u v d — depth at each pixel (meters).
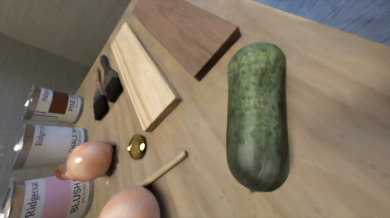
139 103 0.243
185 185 0.176
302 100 0.127
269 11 0.163
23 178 0.380
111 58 0.408
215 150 0.164
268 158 0.093
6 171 0.367
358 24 0.687
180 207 0.173
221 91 0.176
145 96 0.237
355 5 0.709
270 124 0.098
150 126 0.218
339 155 0.106
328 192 0.105
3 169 0.366
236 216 0.136
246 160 0.097
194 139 0.183
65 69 0.816
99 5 0.794
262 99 0.102
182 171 0.183
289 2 0.900
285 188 0.120
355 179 0.099
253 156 0.096
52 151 0.310
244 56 0.114
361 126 0.103
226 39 0.168
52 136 0.316
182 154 0.177
